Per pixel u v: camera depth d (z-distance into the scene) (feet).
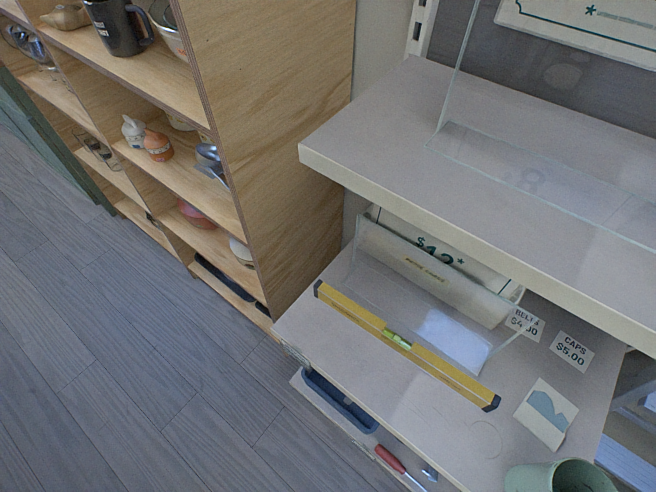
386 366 2.220
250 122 1.891
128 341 4.928
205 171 3.120
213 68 1.536
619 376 2.762
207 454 4.123
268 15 1.624
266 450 4.146
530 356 2.256
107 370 4.693
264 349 4.858
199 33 1.402
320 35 1.979
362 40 2.270
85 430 4.273
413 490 3.037
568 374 2.190
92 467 4.049
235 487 3.935
